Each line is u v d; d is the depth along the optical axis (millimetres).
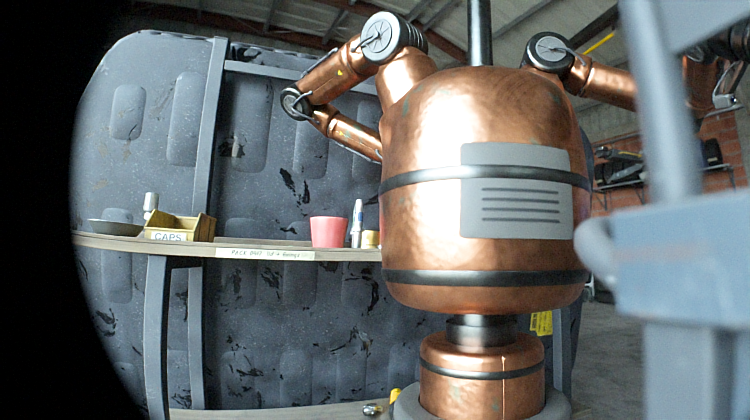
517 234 427
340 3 5218
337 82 756
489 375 466
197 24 5089
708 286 102
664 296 117
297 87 809
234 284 955
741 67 378
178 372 882
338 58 720
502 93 474
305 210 1040
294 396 1022
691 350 110
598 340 3339
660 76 135
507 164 441
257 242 928
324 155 1057
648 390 123
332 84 764
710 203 105
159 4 4328
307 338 1044
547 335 1434
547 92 503
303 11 5490
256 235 981
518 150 448
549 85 516
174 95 882
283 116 1009
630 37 149
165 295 611
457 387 473
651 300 121
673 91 132
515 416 463
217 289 938
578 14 5602
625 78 692
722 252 99
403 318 1173
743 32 351
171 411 788
